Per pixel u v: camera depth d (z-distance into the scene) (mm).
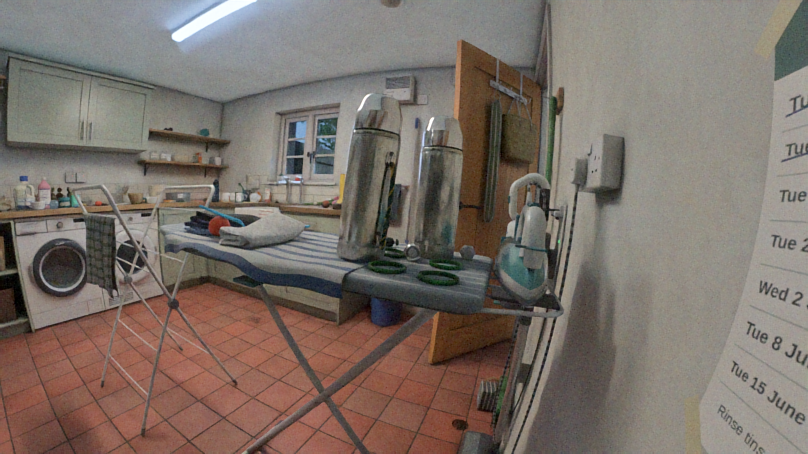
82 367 1182
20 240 1232
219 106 3164
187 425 1033
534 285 390
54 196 1554
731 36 117
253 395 1331
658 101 239
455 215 610
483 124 1593
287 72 2390
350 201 512
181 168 2895
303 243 692
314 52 2002
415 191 2447
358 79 2465
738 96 121
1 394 795
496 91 1595
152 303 2216
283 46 1877
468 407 1383
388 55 2031
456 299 385
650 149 267
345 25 1605
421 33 1656
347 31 1683
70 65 1531
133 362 1363
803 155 79
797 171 83
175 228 830
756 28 95
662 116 233
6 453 574
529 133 1659
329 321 2342
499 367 1779
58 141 1481
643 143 285
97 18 1099
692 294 177
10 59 1031
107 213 1821
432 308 410
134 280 2095
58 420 807
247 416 1176
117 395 1075
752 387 98
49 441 698
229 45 1775
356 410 1327
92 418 889
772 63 90
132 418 972
